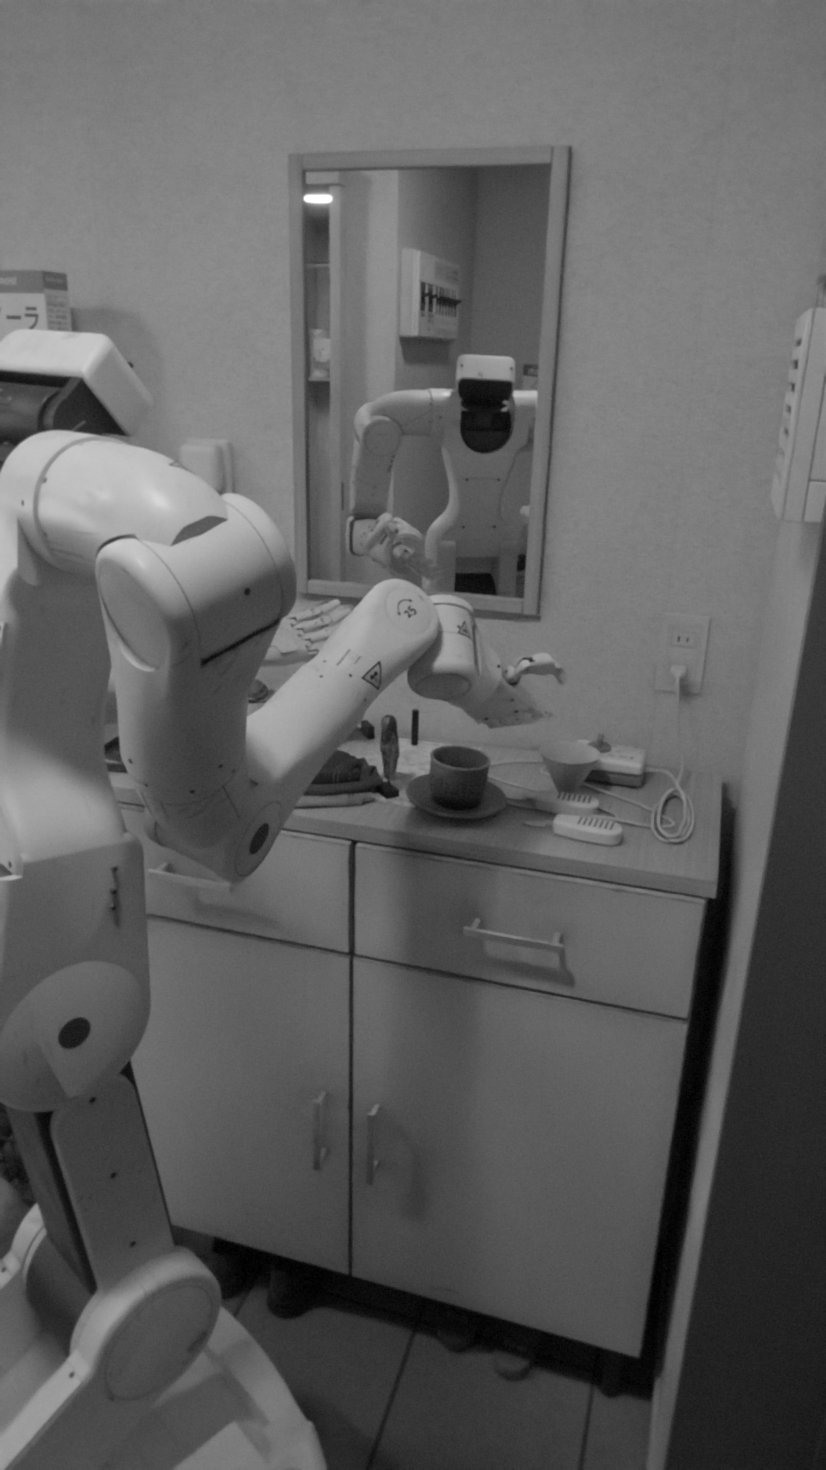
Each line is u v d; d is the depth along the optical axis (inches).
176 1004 59.73
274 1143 61.17
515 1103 54.81
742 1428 40.23
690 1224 51.83
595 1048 52.12
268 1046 58.70
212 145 57.14
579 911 49.75
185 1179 64.56
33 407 29.64
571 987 51.34
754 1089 34.94
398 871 52.08
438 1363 64.07
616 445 56.12
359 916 53.75
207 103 56.46
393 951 53.86
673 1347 52.49
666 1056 51.03
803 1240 36.42
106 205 60.09
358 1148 59.29
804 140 48.88
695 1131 58.54
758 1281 37.61
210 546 24.99
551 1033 52.61
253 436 62.21
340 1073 57.77
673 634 58.32
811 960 32.73
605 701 61.24
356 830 52.42
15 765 31.87
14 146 60.54
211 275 59.64
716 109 49.51
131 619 25.66
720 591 57.09
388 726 53.87
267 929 55.87
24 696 31.30
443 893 51.72
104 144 58.92
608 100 50.73
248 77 55.37
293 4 53.50
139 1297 39.82
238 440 62.59
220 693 26.91
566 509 58.10
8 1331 43.85
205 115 56.70
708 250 51.63
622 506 57.12
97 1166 38.10
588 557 58.64
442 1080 55.76
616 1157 54.03
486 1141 56.28
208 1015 59.27
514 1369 62.75
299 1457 43.84
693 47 48.95
